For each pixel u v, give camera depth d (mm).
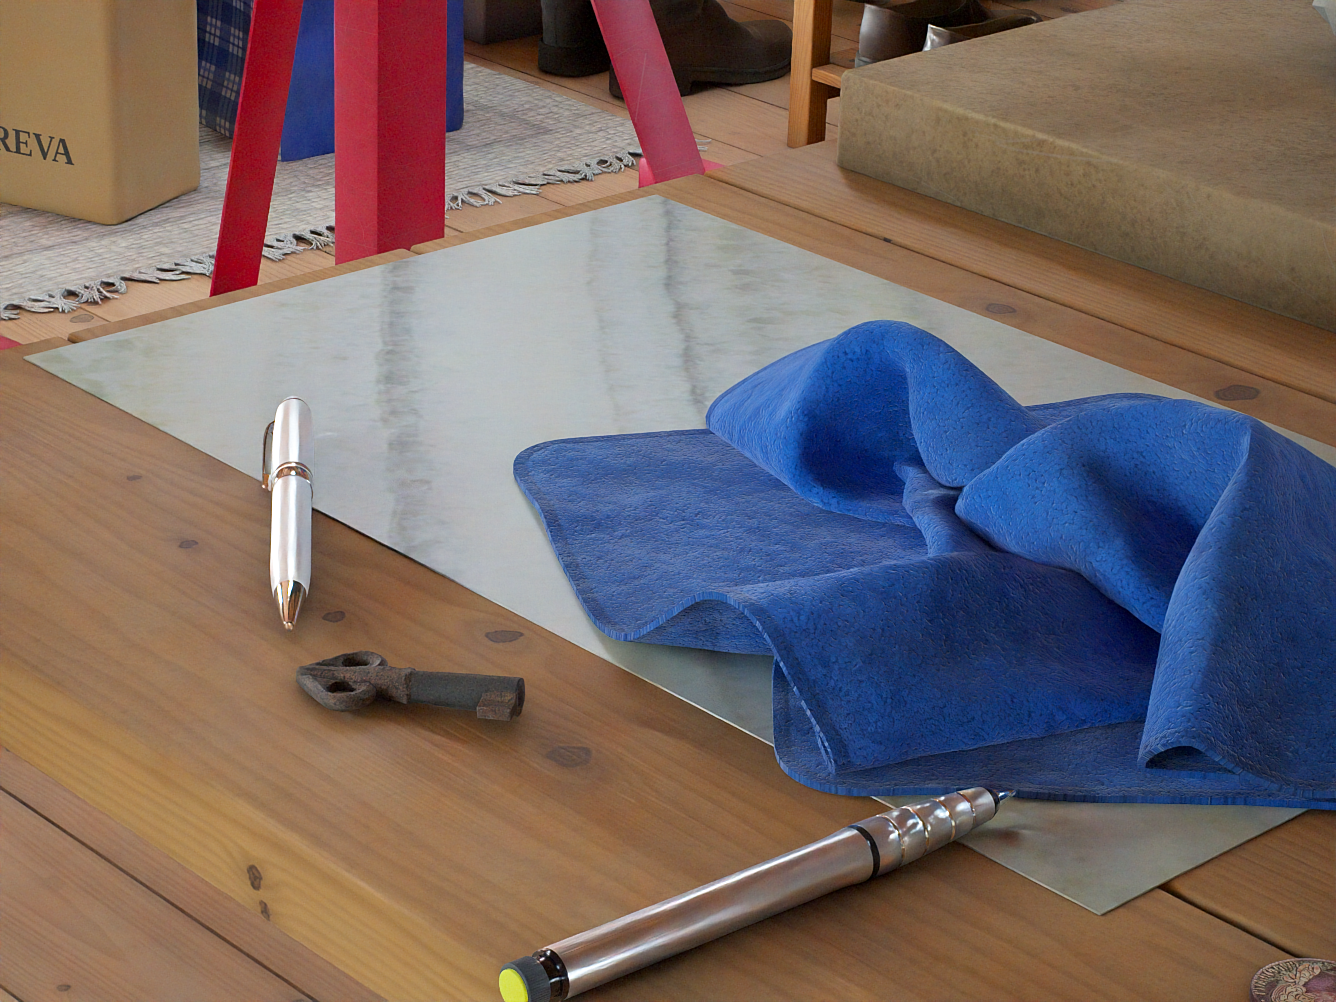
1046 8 4345
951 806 728
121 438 930
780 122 3831
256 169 2611
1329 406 987
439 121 2357
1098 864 727
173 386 965
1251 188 1064
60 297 3200
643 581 849
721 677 804
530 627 828
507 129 3747
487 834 731
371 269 1064
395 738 770
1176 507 835
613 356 1001
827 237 1112
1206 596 775
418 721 779
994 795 737
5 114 3406
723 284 1063
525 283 1057
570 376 984
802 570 856
